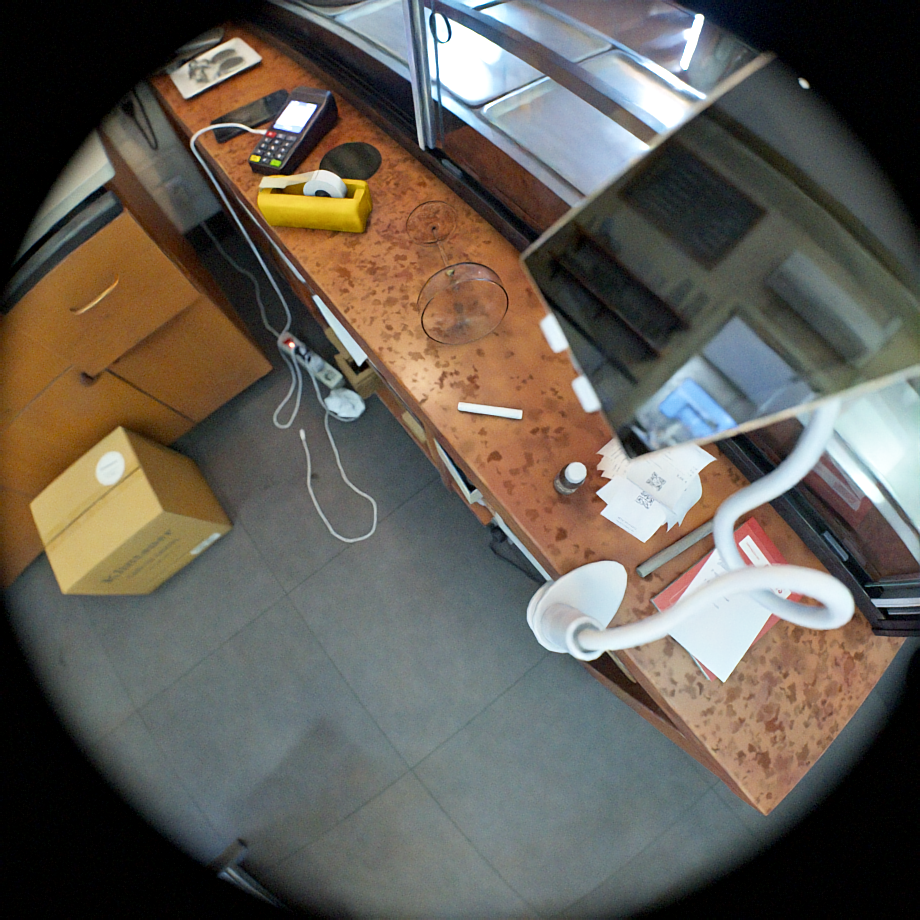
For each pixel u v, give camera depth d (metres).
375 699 1.153
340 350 1.070
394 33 0.630
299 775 1.091
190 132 0.698
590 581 0.446
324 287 0.568
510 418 0.513
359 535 1.282
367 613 1.219
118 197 0.688
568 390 0.523
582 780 1.088
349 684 1.164
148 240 0.715
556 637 0.365
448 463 0.782
